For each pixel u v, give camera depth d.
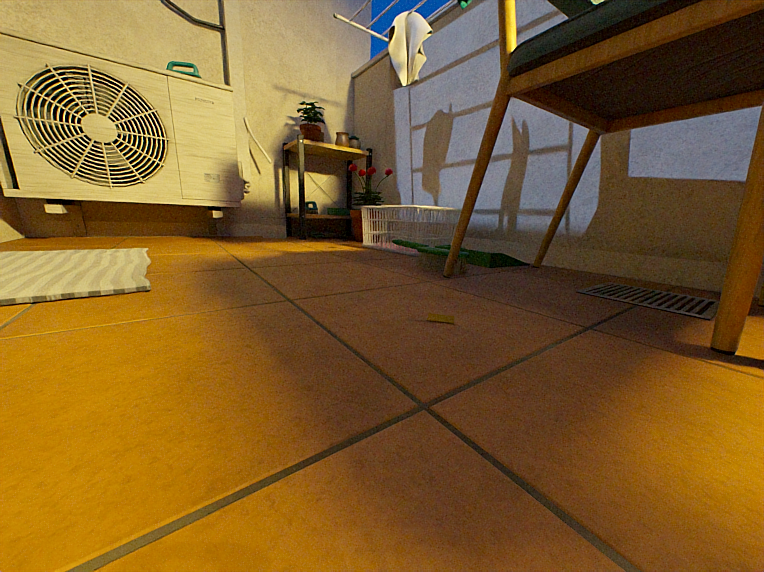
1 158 0.930
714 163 0.674
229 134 1.256
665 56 0.459
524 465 0.178
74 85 0.965
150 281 0.578
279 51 1.573
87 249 0.881
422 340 0.353
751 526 0.147
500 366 0.298
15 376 0.247
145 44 1.274
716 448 0.198
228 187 1.299
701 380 0.286
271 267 0.773
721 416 0.232
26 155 0.949
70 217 1.247
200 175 1.230
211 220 1.551
